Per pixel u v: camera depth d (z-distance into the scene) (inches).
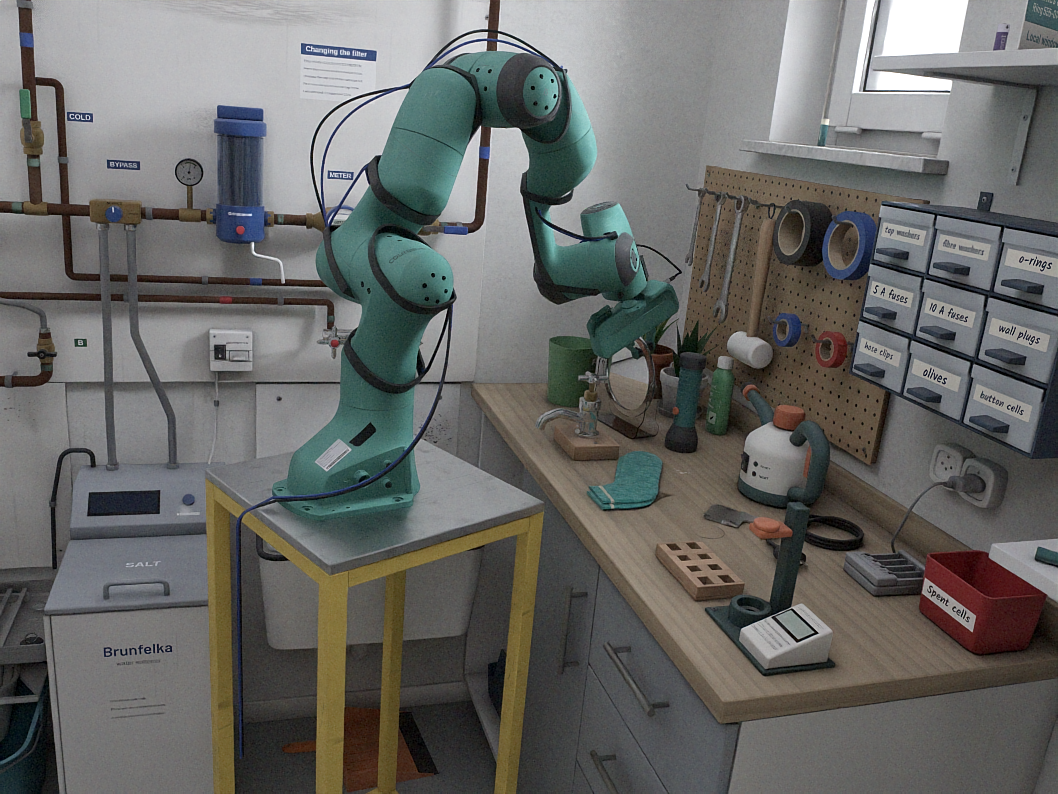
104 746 64.95
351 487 49.60
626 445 70.71
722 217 78.76
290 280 75.15
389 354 51.05
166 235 72.38
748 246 74.74
